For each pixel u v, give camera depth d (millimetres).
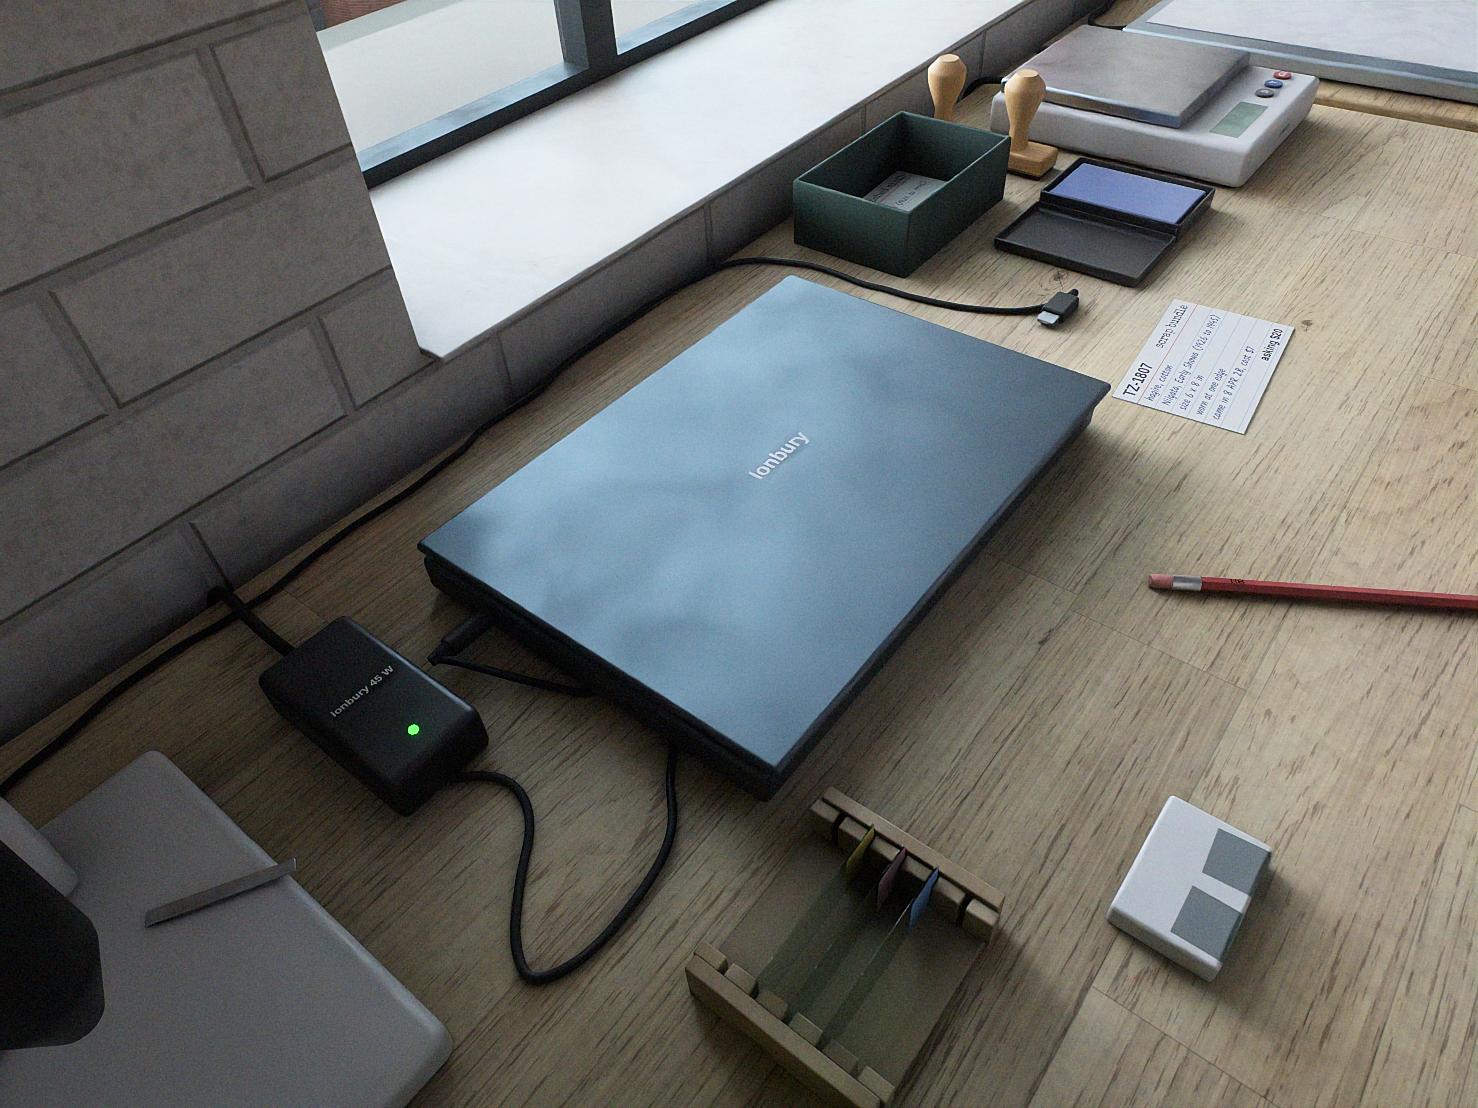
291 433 546
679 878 402
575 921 392
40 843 369
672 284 753
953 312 688
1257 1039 349
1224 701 449
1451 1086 337
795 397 571
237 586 559
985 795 422
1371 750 428
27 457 446
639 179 737
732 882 400
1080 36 918
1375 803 411
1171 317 668
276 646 490
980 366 583
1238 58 859
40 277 421
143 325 462
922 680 466
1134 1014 357
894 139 818
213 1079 337
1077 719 447
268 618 516
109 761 458
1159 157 808
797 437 544
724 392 577
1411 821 404
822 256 753
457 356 616
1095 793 420
